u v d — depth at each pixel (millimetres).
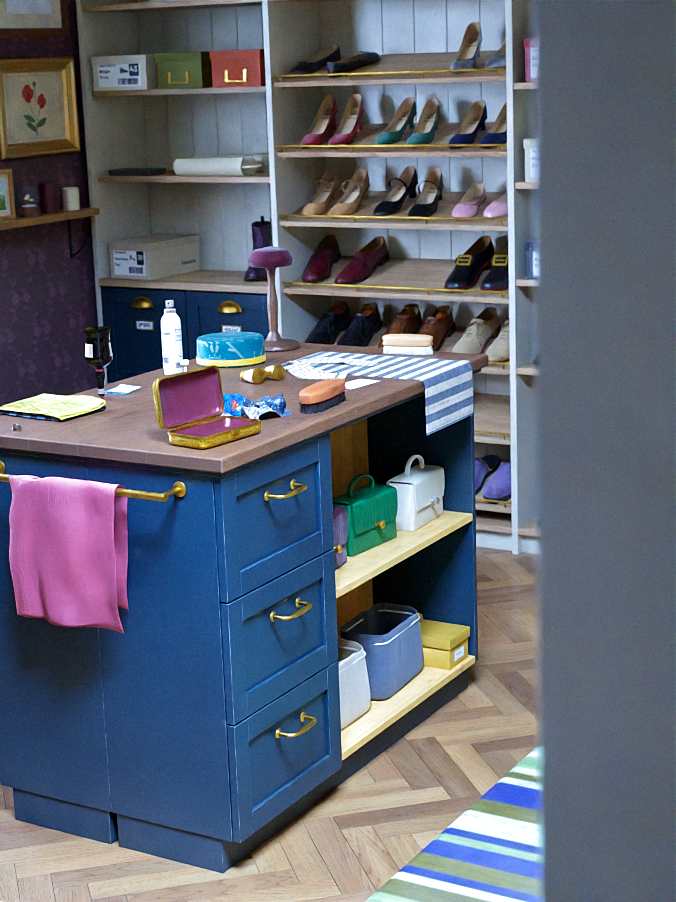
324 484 3592
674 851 827
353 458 4355
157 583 3386
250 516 3364
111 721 3533
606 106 771
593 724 845
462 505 4308
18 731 3683
